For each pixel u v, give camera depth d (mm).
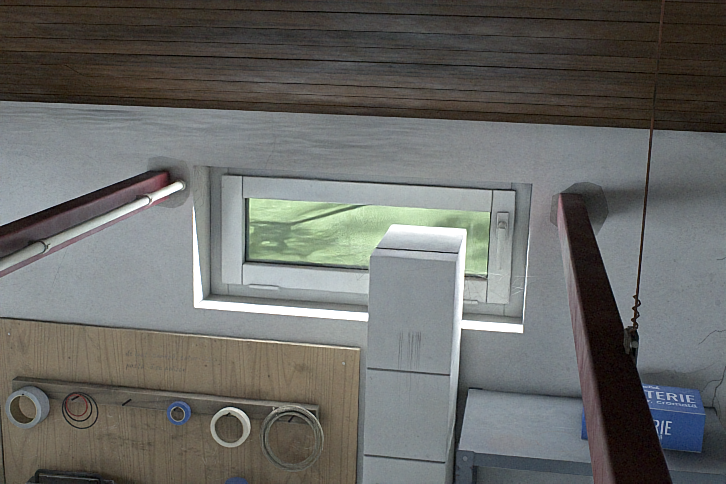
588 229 1871
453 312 2054
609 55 1664
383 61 1824
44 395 2562
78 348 2565
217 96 2240
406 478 2152
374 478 2165
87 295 2551
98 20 1687
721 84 1787
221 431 2547
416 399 2109
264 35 1709
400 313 2073
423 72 1878
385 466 2154
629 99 1965
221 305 2531
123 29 1735
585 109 2085
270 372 2488
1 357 2611
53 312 2579
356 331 2448
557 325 2360
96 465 2633
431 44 1685
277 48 1789
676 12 1416
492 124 2283
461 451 2058
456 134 2302
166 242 2482
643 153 2240
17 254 1641
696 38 1528
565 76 1824
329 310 2516
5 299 2595
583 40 1591
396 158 2338
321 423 2495
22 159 2500
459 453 2060
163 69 2017
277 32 1684
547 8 1447
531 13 1476
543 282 2343
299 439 2515
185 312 2515
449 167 2322
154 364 2538
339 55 1805
